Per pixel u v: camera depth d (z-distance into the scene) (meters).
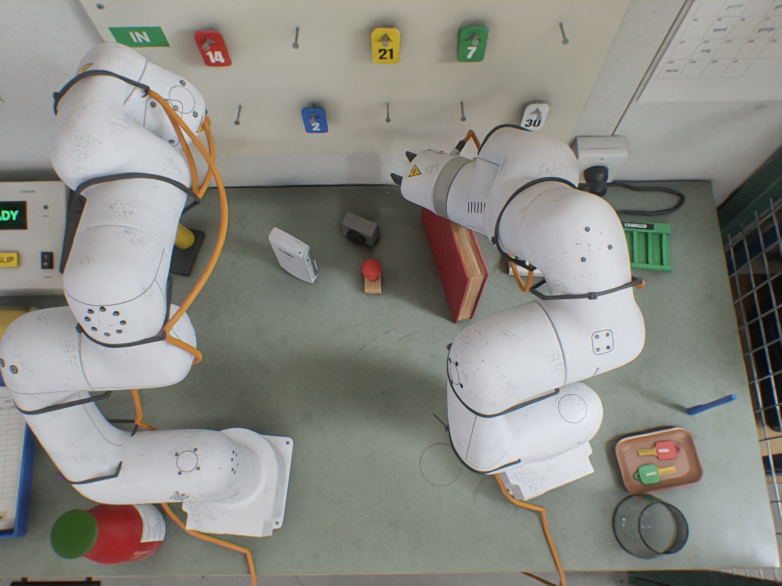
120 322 0.531
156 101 0.644
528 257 0.599
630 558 0.947
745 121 0.976
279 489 0.935
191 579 1.775
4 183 1.046
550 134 0.980
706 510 0.966
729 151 1.056
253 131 0.963
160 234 0.565
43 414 0.625
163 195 0.586
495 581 1.766
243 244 1.109
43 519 0.972
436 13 0.741
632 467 0.982
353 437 1.005
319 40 0.781
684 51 0.821
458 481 0.983
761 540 0.953
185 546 0.958
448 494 0.978
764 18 0.767
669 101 0.921
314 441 1.004
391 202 1.131
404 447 1.000
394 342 1.052
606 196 1.130
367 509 0.972
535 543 0.955
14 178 1.112
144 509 0.911
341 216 1.124
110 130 0.571
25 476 0.971
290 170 1.098
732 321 1.057
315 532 0.963
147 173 0.581
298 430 1.010
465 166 0.785
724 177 1.138
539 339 0.559
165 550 0.957
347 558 0.951
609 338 0.563
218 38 0.750
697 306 1.066
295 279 1.088
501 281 1.083
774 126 0.989
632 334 0.567
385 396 1.025
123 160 0.577
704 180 1.148
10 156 1.045
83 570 0.949
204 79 0.847
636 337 0.570
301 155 1.053
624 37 0.801
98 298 0.517
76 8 0.744
